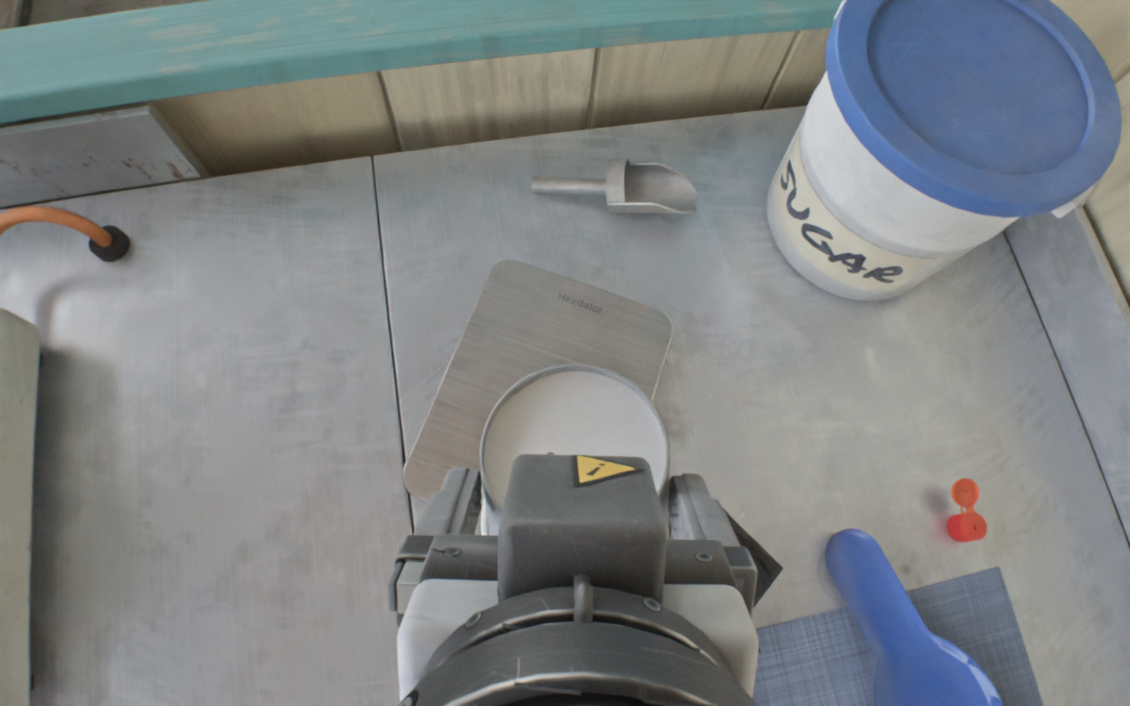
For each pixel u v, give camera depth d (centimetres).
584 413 22.9
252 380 57.4
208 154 67.0
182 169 61.6
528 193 65.7
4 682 43.6
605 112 73.7
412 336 59.9
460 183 65.4
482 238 63.7
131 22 53.4
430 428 55.6
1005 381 63.3
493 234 63.9
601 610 11.7
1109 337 58.1
